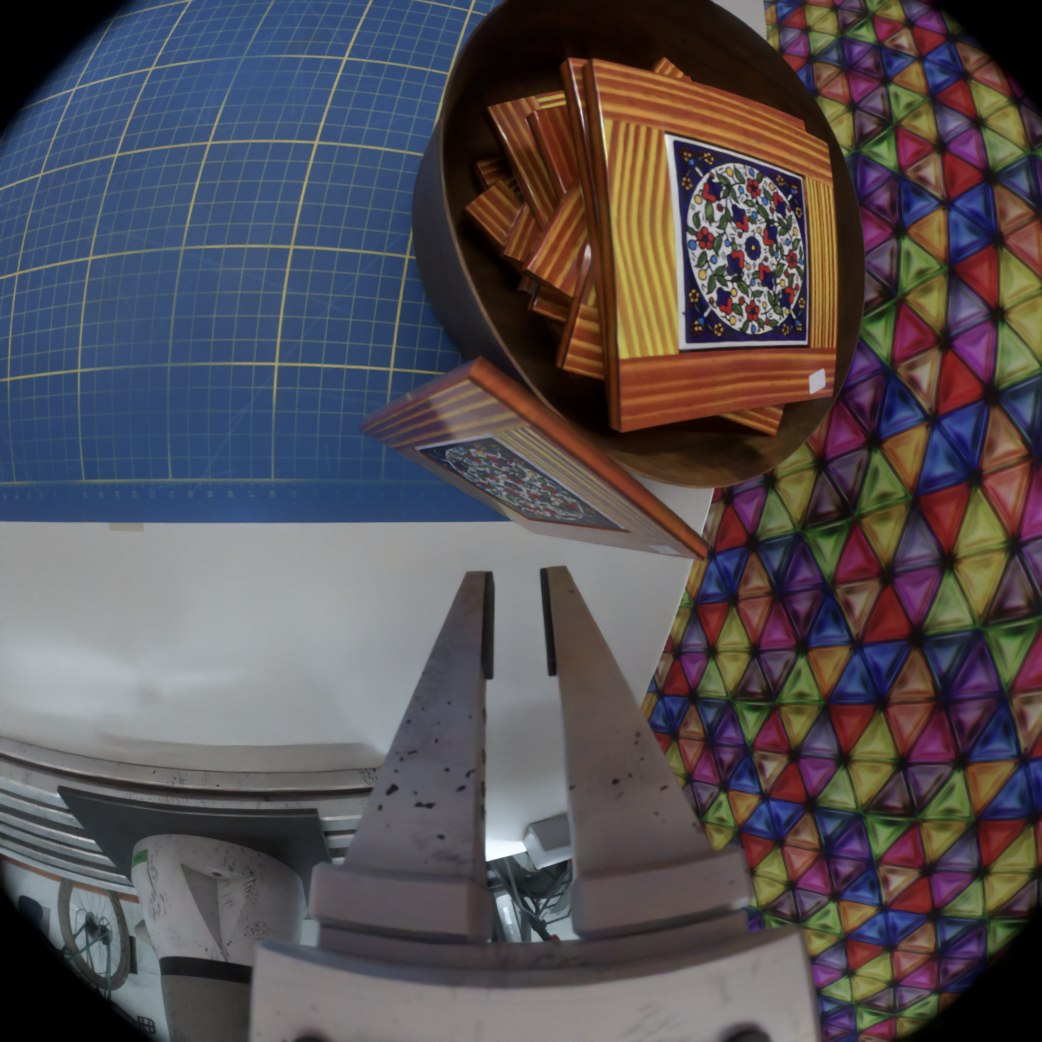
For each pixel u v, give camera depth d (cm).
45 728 14.2
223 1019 7.0
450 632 10.7
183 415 15.0
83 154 7.6
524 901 112.0
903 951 9.4
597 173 9.1
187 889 13.2
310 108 12.2
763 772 23.2
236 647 19.4
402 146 14.6
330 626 21.3
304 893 21.7
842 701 19.3
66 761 14.6
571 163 11.2
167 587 16.9
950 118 9.1
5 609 11.9
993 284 10.9
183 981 8.0
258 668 20.3
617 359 11.1
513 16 7.5
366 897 5.1
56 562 13.5
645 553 28.5
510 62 11.2
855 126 15.1
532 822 35.6
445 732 8.3
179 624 17.7
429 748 8.0
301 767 23.4
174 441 15.1
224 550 17.8
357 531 20.4
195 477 16.0
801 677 22.0
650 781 7.1
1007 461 11.8
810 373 14.0
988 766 10.4
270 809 18.7
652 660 33.0
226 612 18.7
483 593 11.8
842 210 14.7
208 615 18.3
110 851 14.0
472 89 11.2
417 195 12.8
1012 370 11.0
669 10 8.8
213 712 19.8
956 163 10.3
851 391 19.7
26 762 12.3
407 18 11.4
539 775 32.9
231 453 16.5
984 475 13.0
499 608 25.2
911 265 15.0
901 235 15.1
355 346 17.3
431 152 10.2
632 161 8.8
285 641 20.5
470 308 11.3
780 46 17.1
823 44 13.9
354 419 18.4
